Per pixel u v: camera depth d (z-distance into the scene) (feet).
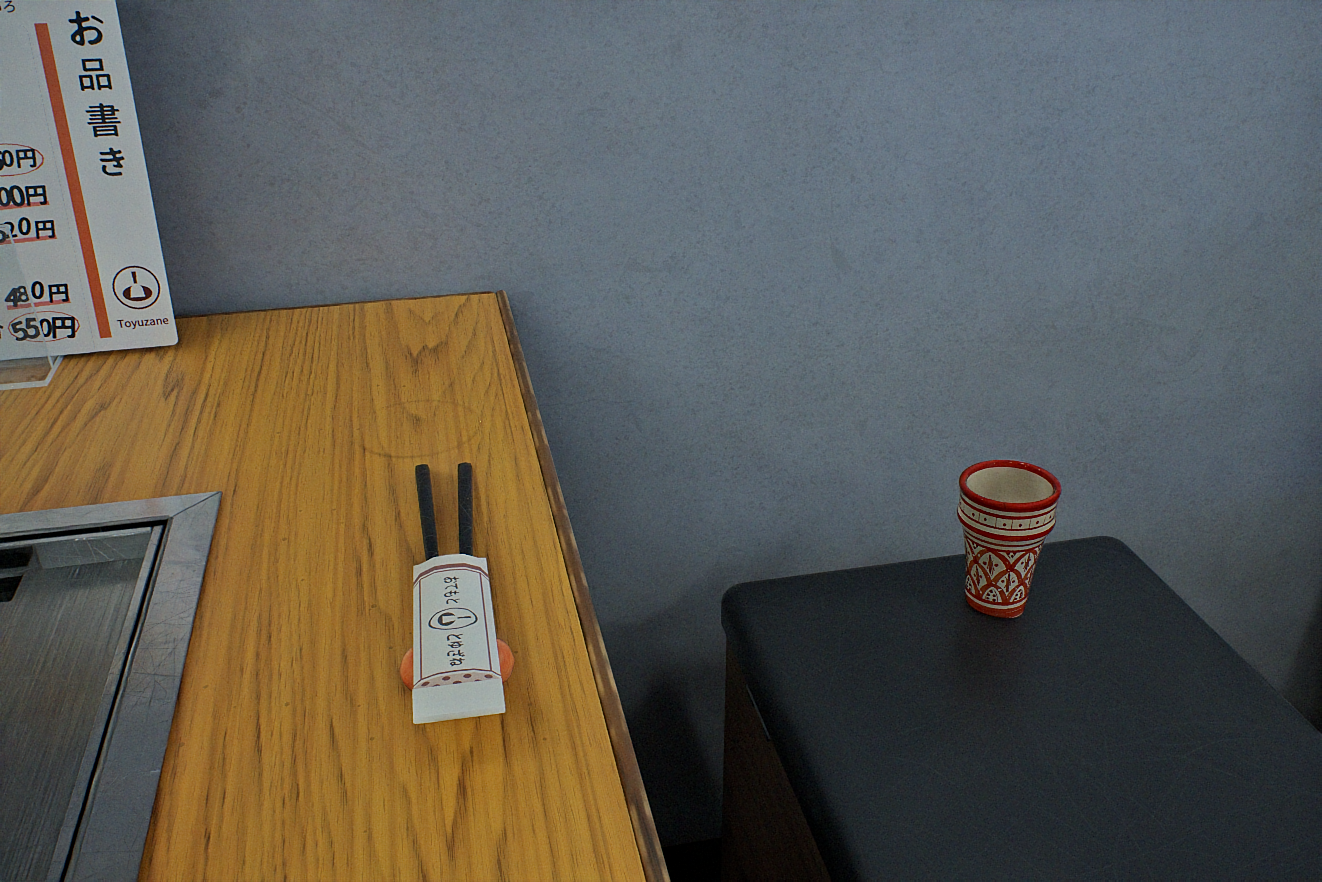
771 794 3.184
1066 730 2.861
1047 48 3.087
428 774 1.502
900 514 3.677
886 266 3.276
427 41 2.758
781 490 3.542
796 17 2.913
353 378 2.555
